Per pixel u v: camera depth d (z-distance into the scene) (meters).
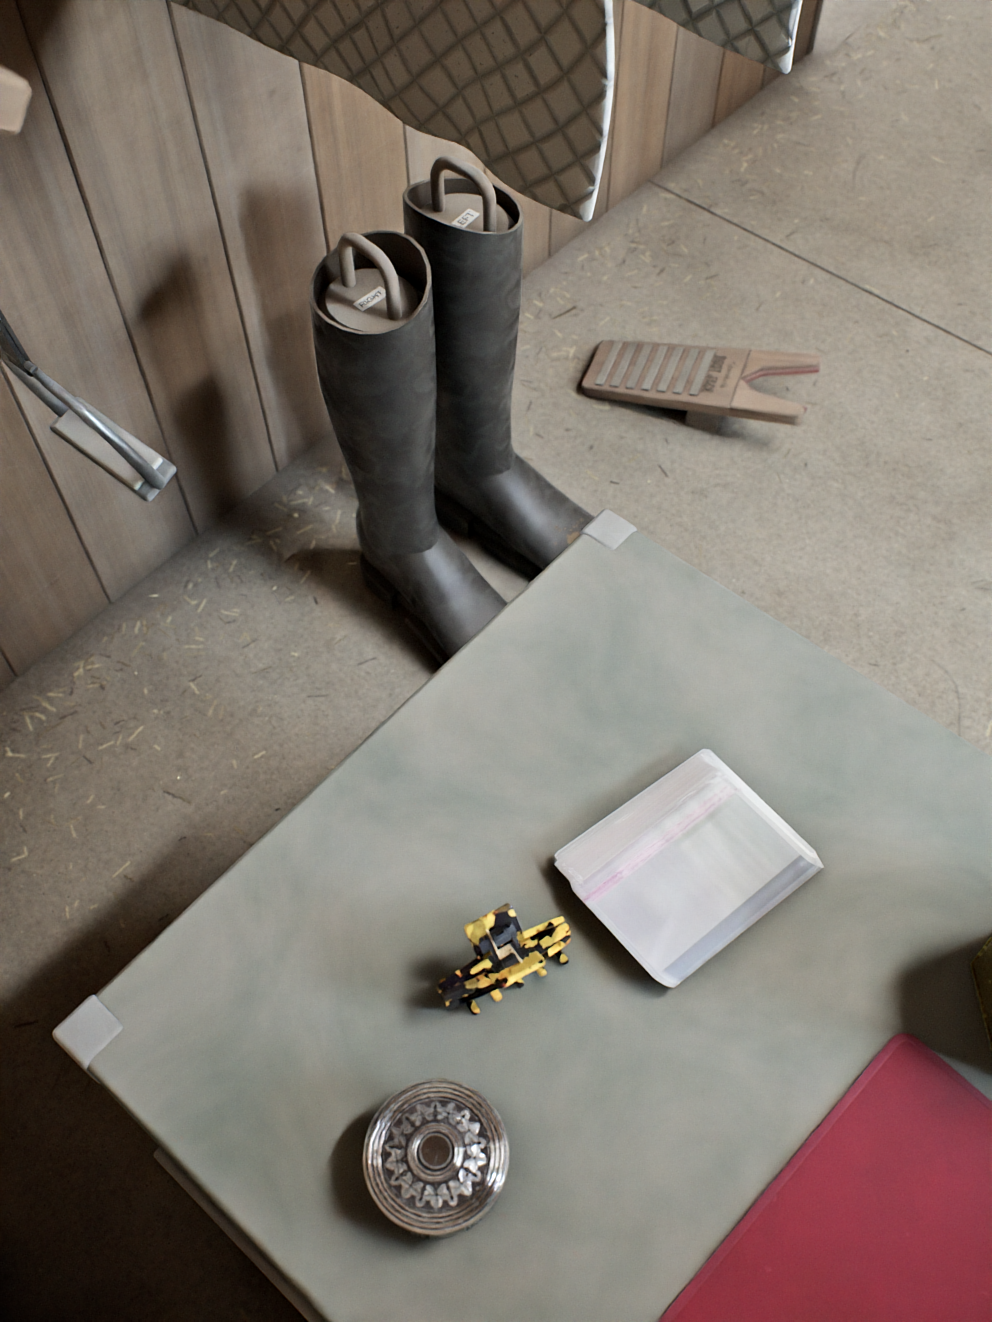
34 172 1.099
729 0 0.908
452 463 1.475
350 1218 0.638
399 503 1.335
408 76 0.849
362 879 0.741
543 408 1.695
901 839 0.753
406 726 0.799
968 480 1.619
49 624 1.448
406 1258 0.628
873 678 1.453
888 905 0.730
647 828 0.740
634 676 0.819
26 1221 1.136
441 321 1.266
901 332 1.773
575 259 1.864
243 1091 0.674
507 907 0.679
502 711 0.804
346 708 1.434
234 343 1.424
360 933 0.722
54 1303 1.100
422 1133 0.631
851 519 1.585
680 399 1.639
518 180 0.840
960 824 0.758
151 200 1.216
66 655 1.477
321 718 1.427
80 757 1.401
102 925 1.291
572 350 1.755
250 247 1.358
